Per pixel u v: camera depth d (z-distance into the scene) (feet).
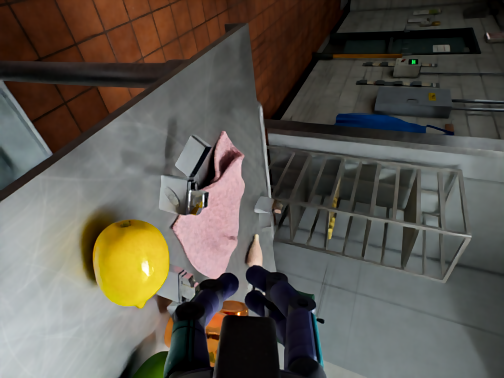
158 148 1.000
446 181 7.832
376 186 7.400
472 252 8.968
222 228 1.447
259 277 0.491
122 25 4.240
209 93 1.229
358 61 13.704
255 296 0.515
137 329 1.060
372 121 9.360
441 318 8.367
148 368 1.018
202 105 1.198
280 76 10.807
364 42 16.487
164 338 1.224
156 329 1.169
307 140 8.735
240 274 1.943
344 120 9.666
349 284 9.482
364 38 16.799
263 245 2.303
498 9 16.326
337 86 12.030
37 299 0.698
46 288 0.714
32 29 3.212
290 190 10.017
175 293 1.068
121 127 0.839
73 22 3.597
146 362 1.049
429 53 13.181
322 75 13.050
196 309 0.421
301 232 11.310
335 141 8.384
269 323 0.250
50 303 0.730
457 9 17.449
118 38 4.216
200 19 5.883
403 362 7.695
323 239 10.929
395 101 9.714
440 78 11.355
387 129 8.874
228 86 1.366
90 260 0.819
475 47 12.952
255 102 1.684
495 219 7.986
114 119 0.812
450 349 7.785
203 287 0.483
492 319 8.198
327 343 8.266
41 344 0.728
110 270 0.731
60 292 0.750
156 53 4.949
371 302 8.956
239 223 1.777
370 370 7.655
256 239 2.032
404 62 11.716
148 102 0.919
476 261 9.126
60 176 0.697
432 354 7.749
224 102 1.358
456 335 8.009
